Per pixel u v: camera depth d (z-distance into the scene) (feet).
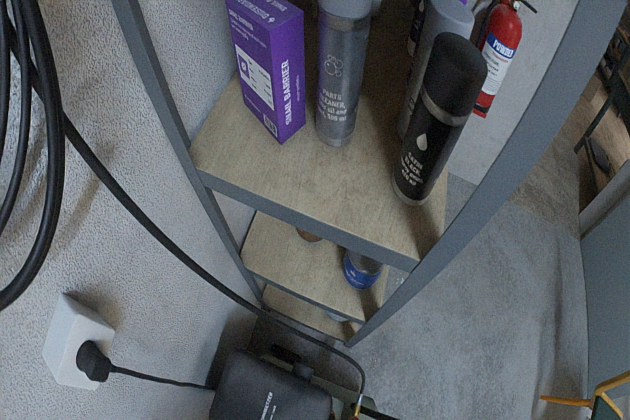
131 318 1.229
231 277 2.600
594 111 6.328
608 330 2.580
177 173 1.441
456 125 0.854
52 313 0.690
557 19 2.064
